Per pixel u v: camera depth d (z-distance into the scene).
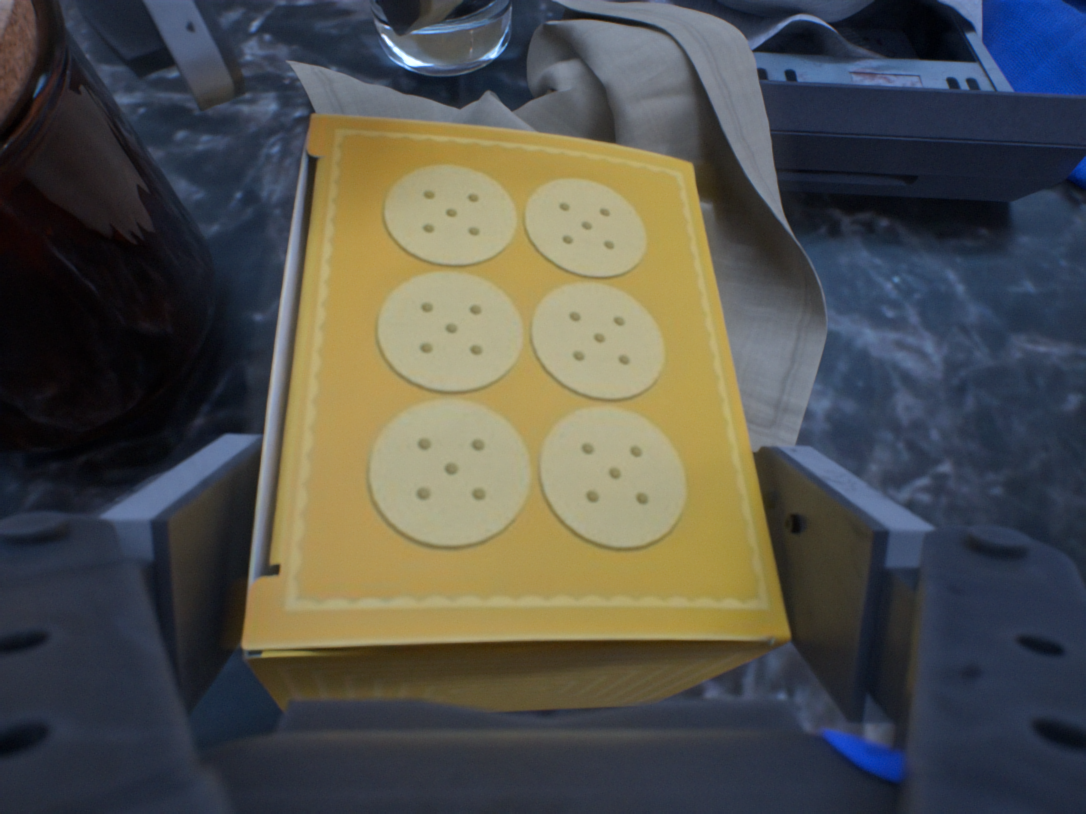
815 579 0.090
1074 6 0.312
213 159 0.288
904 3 0.316
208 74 0.092
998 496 0.235
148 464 0.235
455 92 0.306
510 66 0.313
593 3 0.276
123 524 0.071
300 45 0.316
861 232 0.279
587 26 0.251
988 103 0.253
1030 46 0.292
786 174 0.278
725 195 0.269
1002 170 0.266
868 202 0.285
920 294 0.267
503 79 0.309
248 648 0.081
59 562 0.059
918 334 0.260
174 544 0.073
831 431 0.244
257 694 0.206
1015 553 0.066
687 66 0.237
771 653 0.214
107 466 0.234
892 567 0.077
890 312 0.264
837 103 0.254
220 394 0.245
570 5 0.274
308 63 0.311
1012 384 0.252
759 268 0.267
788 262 0.261
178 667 0.075
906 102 0.254
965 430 0.245
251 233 0.273
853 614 0.080
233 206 0.279
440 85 0.307
